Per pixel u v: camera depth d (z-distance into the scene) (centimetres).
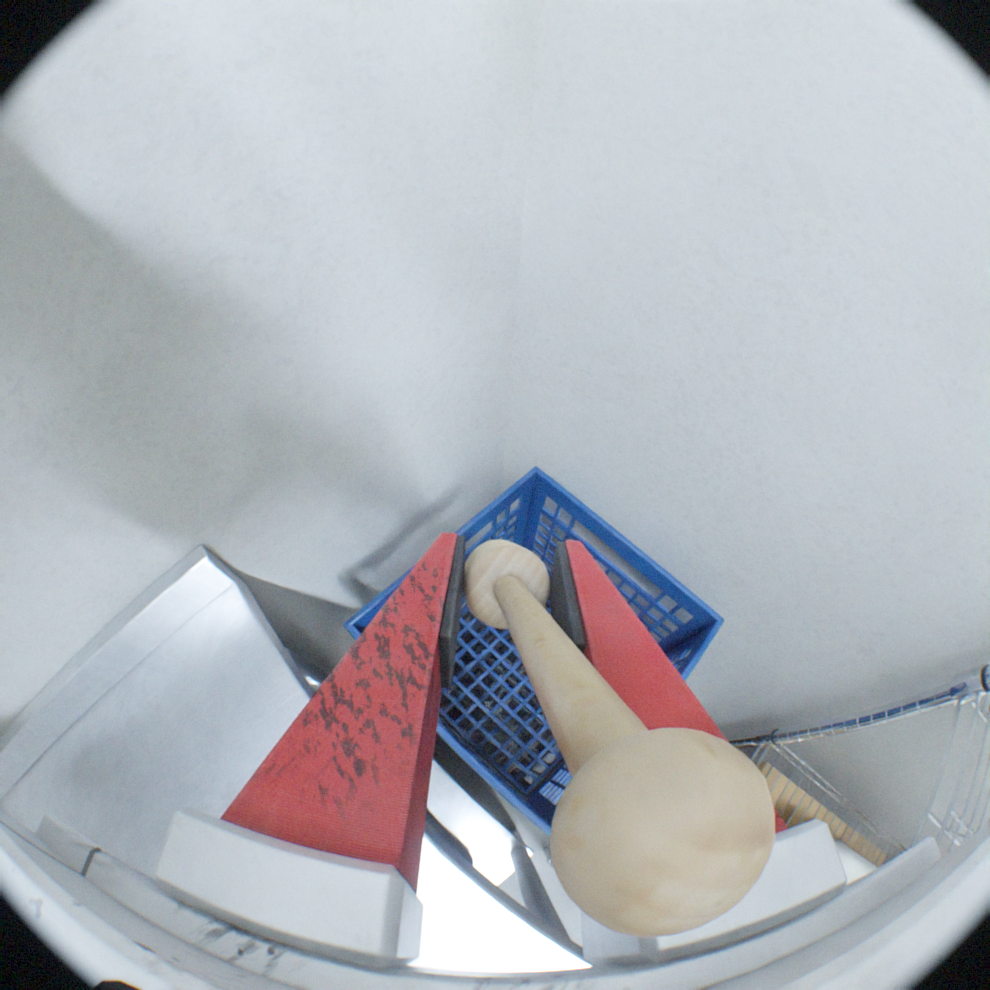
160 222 15.3
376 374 38.3
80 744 23.6
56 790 19.1
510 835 73.2
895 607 28.7
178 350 21.8
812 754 50.5
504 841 72.3
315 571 50.8
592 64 20.9
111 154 9.9
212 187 16.4
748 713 59.5
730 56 14.2
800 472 31.8
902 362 19.5
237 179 17.2
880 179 13.3
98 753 23.8
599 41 18.8
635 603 59.4
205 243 18.6
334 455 41.0
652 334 36.0
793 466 32.1
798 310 24.2
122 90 7.5
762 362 29.2
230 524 35.0
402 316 35.9
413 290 34.7
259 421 31.2
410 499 57.7
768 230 22.1
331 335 31.5
